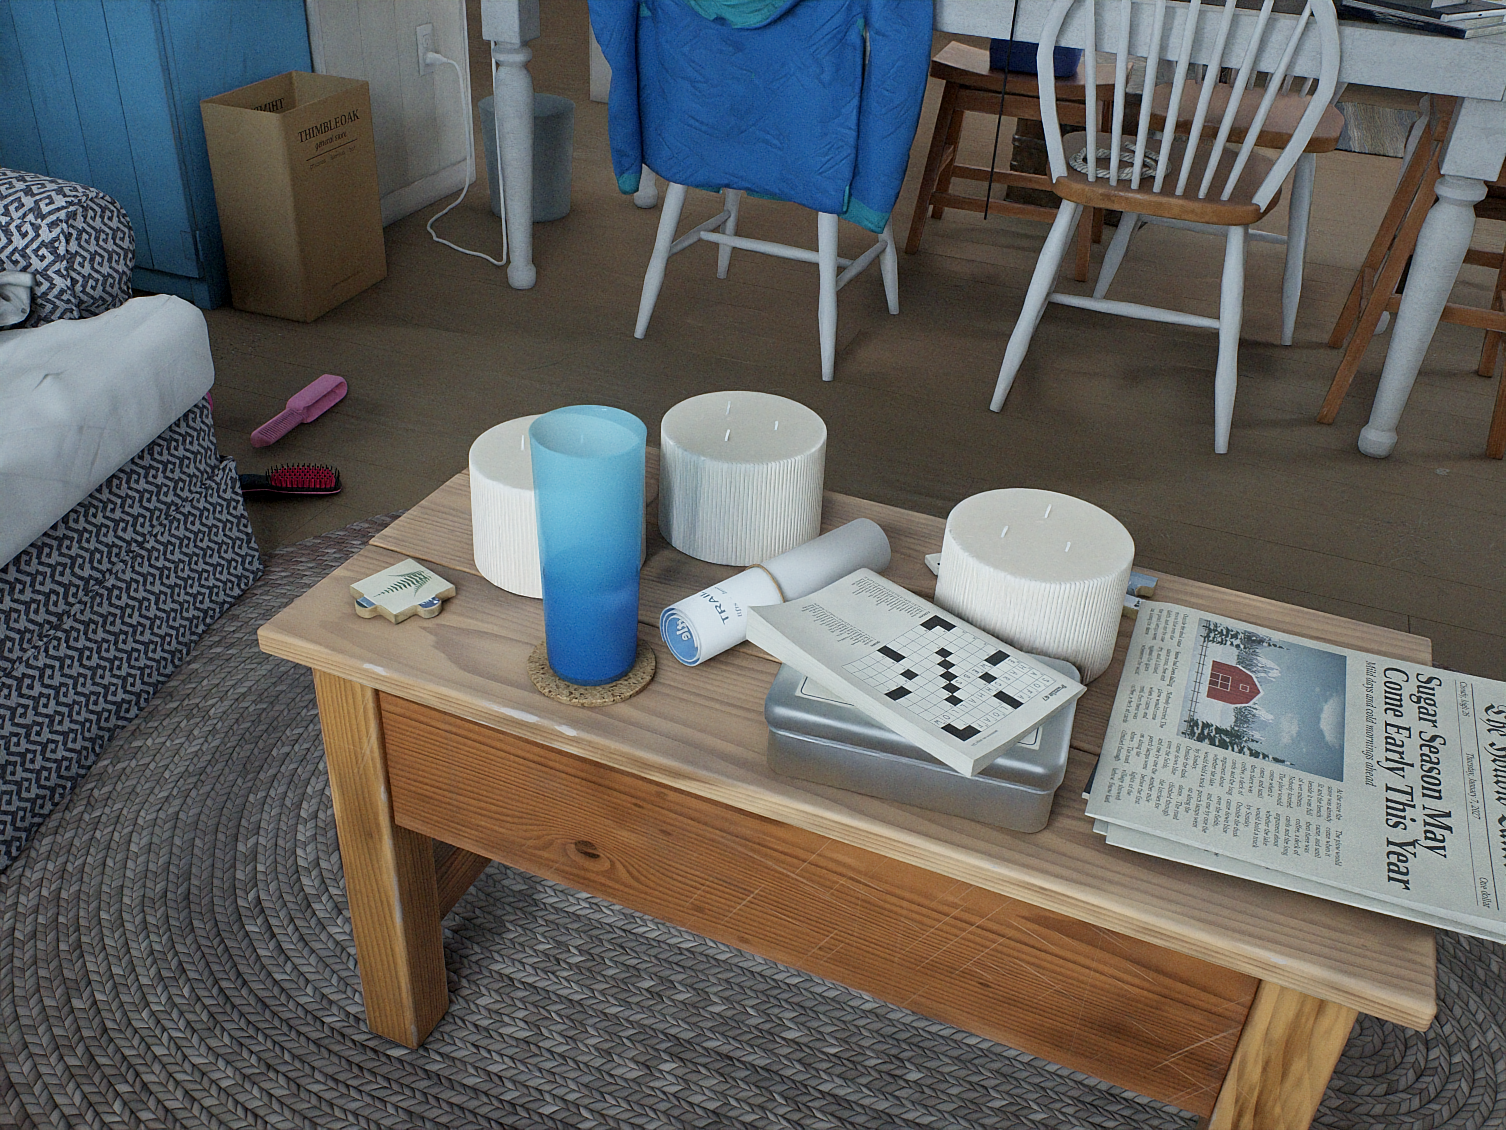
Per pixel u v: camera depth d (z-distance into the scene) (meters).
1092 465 2.472
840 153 2.473
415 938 1.262
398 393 2.577
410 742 1.111
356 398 2.549
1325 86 2.209
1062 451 2.513
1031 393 2.723
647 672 1.044
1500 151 2.221
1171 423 2.638
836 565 1.118
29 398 1.490
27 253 1.631
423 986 1.302
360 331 2.814
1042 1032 0.988
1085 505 1.108
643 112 2.619
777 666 1.069
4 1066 1.292
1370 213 3.885
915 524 1.267
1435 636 2.053
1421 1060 1.379
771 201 3.696
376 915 1.237
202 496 1.844
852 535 1.142
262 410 2.488
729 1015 1.384
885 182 2.475
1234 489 2.421
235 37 2.748
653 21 2.509
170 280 2.867
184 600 1.827
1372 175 4.229
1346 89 5.257
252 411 2.483
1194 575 2.166
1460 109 2.215
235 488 1.929
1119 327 3.047
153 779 1.633
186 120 2.675
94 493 1.620
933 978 1.005
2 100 2.766
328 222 2.826
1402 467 2.528
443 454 2.381
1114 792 0.936
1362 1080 1.355
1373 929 0.864
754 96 2.507
